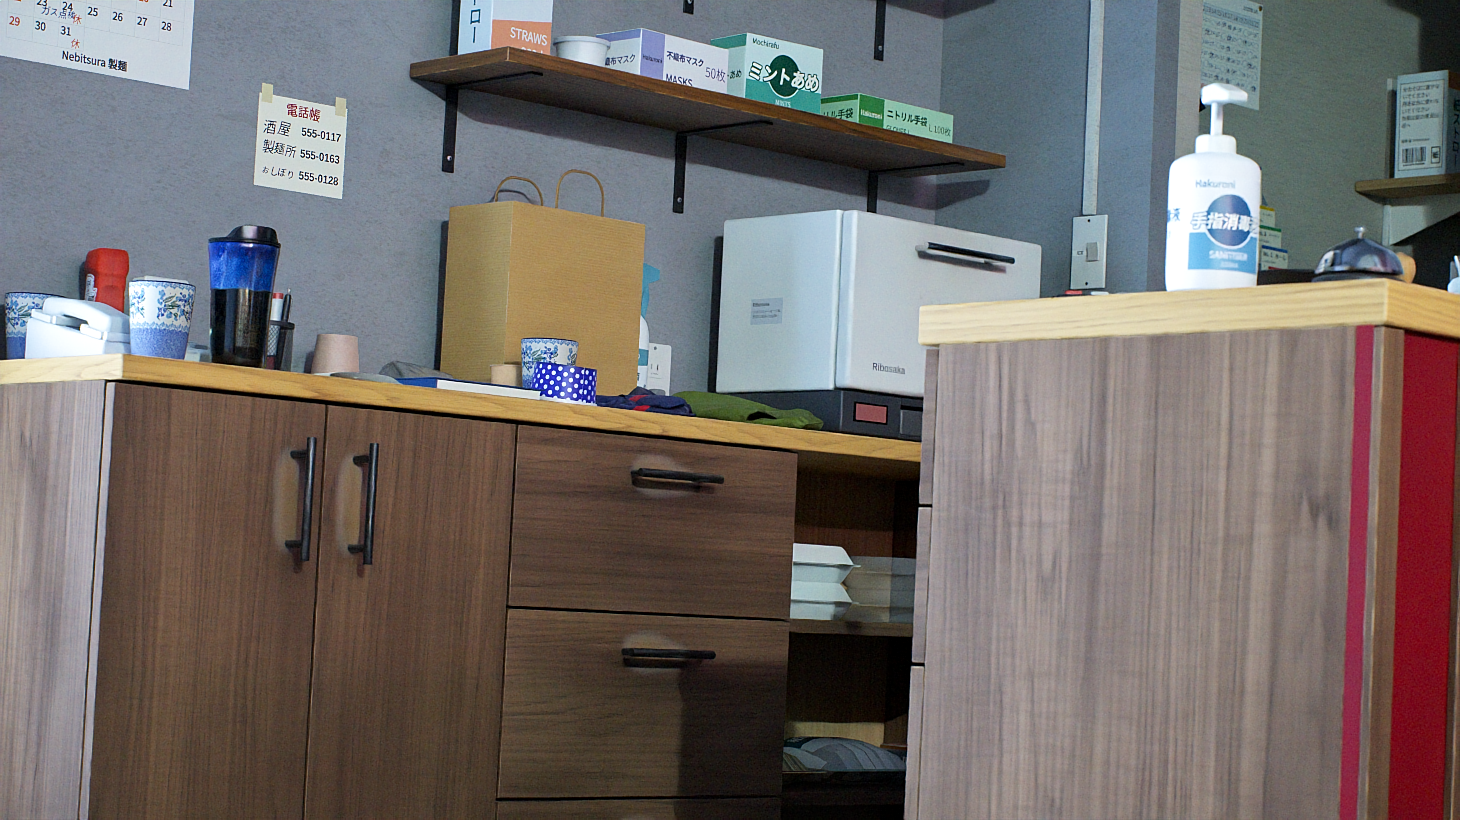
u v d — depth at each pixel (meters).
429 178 4.197
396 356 4.150
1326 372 2.497
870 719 4.803
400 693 3.605
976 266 4.490
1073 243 4.710
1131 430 2.649
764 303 4.427
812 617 4.234
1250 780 2.519
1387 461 2.460
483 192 4.266
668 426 3.906
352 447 3.561
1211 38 5.500
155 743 3.358
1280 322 2.538
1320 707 2.472
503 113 4.295
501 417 3.707
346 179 4.094
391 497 3.601
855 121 4.566
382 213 4.137
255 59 3.990
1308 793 2.474
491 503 3.711
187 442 3.396
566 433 3.801
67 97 3.784
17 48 3.732
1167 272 2.661
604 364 4.176
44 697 3.380
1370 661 2.440
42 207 3.755
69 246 3.782
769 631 4.052
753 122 4.407
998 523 2.758
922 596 2.825
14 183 3.727
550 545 3.778
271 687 3.471
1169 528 2.608
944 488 2.813
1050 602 2.702
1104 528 2.663
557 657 3.783
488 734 3.701
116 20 3.836
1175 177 2.658
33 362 3.465
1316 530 2.491
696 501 3.960
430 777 3.635
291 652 3.492
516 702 3.734
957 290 4.459
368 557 3.522
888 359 4.348
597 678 3.830
